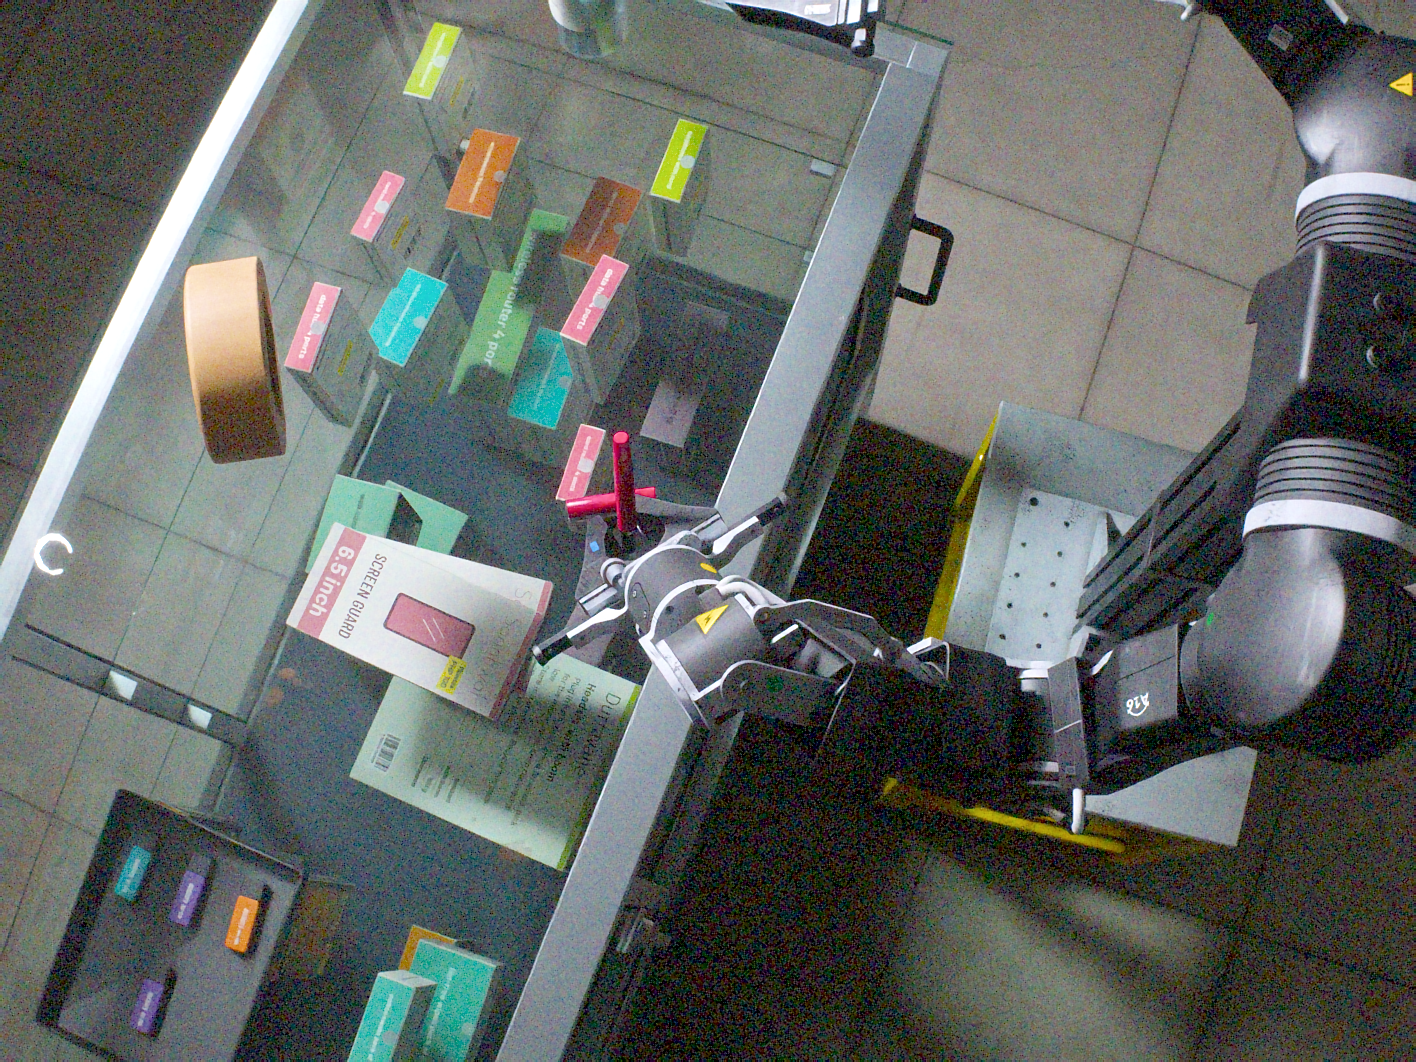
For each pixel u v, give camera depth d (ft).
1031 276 6.923
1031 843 6.382
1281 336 2.749
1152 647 2.894
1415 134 2.712
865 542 6.676
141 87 7.260
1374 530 2.552
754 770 6.478
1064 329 6.865
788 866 6.388
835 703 2.935
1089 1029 6.204
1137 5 7.227
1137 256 6.935
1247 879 6.319
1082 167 7.037
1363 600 2.508
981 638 5.011
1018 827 5.962
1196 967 6.245
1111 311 6.879
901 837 6.402
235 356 3.287
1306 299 2.619
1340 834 6.347
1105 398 6.791
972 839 6.392
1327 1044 6.149
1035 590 5.007
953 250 6.957
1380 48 2.806
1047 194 7.009
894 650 2.984
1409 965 6.209
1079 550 5.032
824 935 6.322
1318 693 2.489
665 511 3.409
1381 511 2.569
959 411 6.793
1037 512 5.063
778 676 2.896
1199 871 6.334
